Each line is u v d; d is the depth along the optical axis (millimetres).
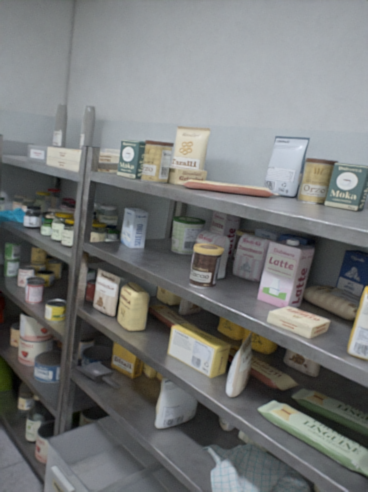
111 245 1551
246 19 1532
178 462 1265
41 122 2484
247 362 1134
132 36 2026
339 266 1330
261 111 1509
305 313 996
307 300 1160
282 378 1211
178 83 1814
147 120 1983
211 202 1072
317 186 1177
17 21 2251
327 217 921
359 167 1101
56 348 2357
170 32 1830
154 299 1796
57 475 1595
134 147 1341
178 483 1540
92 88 2314
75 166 1613
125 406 1505
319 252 1378
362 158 1256
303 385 1237
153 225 2000
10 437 2400
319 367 1282
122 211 2179
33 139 2486
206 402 1131
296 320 945
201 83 1715
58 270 2384
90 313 1577
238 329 1475
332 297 1093
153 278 1265
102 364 1770
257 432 1009
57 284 2318
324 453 943
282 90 1441
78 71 2411
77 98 2438
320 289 1141
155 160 1270
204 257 1151
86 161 1515
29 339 2112
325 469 905
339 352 870
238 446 1353
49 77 2434
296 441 985
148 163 1279
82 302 1632
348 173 1120
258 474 1230
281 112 1449
